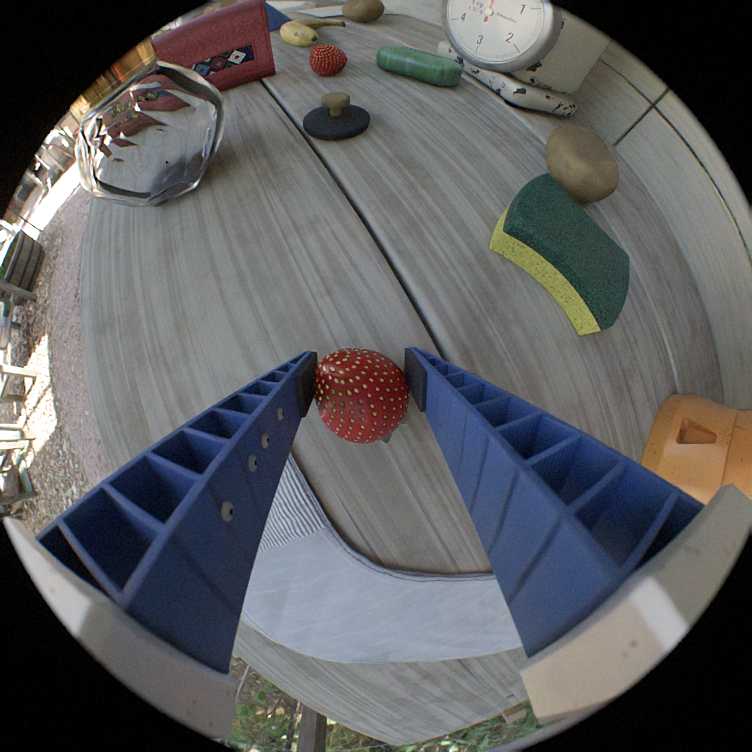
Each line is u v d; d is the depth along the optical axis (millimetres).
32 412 764
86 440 825
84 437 825
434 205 133
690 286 162
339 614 100
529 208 108
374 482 114
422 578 106
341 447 115
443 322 125
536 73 111
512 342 127
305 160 131
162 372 111
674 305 151
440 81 142
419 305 129
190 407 111
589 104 162
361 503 113
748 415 51
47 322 854
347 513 112
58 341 850
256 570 100
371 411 84
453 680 99
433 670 100
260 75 137
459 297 127
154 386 110
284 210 126
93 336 108
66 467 789
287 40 145
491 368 125
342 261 125
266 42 97
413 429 119
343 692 93
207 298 117
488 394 62
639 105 96
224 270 120
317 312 121
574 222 111
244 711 358
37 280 859
